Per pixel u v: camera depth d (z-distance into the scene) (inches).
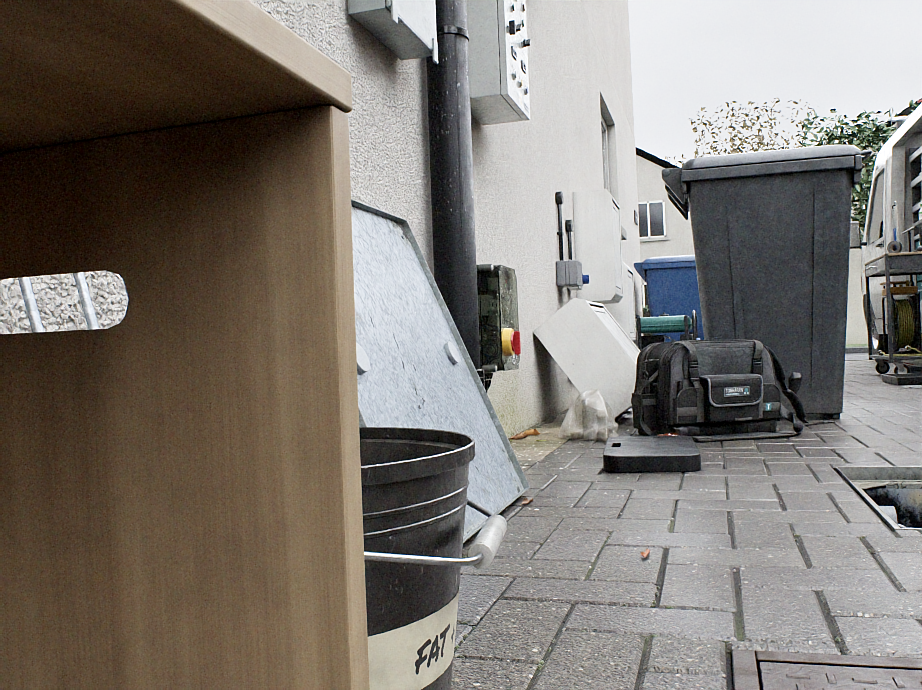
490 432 69.43
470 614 39.14
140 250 14.44
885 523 55.13
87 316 31.48
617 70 283.95
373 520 18.98
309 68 12.43
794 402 113.21
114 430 14.63
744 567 45.21
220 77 11.87
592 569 46.62
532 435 115.79
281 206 13.60
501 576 45.86
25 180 15.24
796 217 119.60
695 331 206.98
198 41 10.46
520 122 127.62
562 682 30.71
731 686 30.26
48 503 15.09
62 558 15.00
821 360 119.99
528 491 71.84
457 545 21.94
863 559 45.32
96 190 14.74
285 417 13.58
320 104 13.40
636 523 57.36
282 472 13.60
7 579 15.41
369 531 18.95
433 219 81.57
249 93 12.67
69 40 10.19
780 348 121.58
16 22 9.54
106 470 14.68
